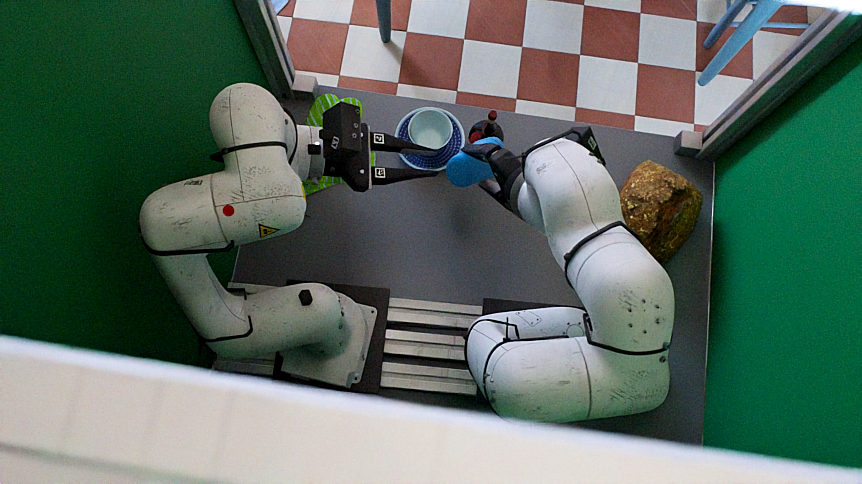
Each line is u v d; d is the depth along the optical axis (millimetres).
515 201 815
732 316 1034
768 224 961
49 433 86
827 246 803
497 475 85
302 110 1213
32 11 505
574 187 643
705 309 1127
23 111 514
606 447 86
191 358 988
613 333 566
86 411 87
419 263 1142
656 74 2165
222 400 87
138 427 86
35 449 86
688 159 1196
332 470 85
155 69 729
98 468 86
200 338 762
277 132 652
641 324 554
